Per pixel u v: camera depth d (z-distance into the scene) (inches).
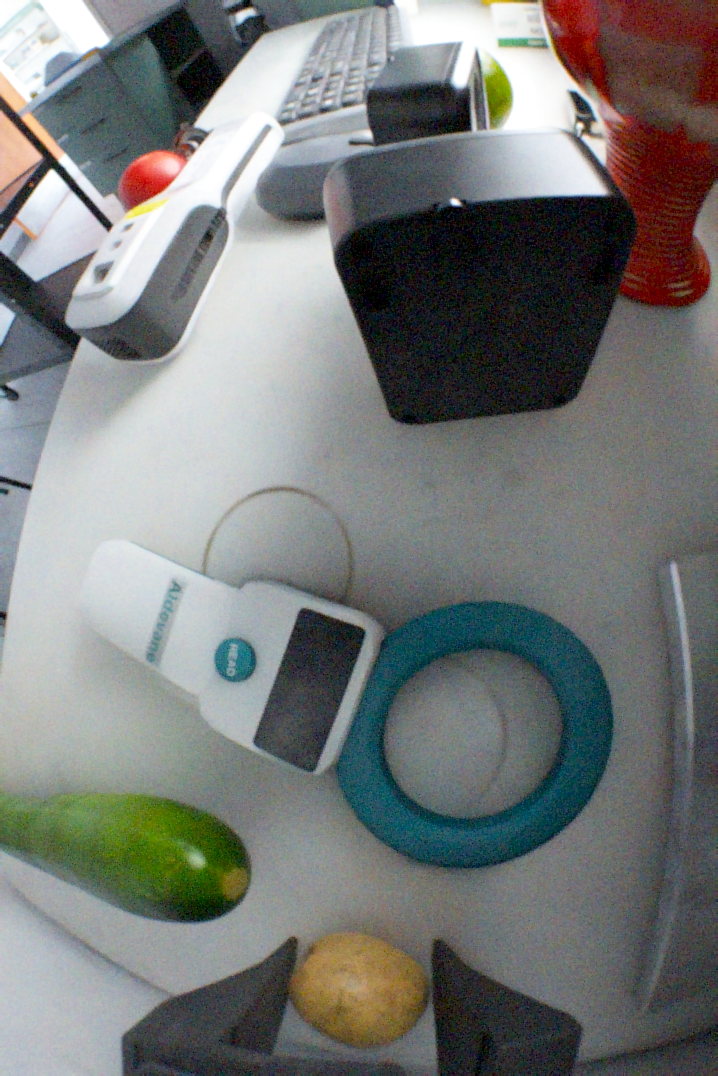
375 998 2.41
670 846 2.85
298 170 8.10
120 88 49.97
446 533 5.80
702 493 4.54
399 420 6.24
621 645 4.41
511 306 3.83
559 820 3.32
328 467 6.76
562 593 4.96
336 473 6.68
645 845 3.12
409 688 5.23
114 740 6.32
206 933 4.45
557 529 5.26
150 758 6.00
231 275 9.27
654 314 5.61
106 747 6.32
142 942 4.56
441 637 4.64
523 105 8.66
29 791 6.48
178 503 7.51
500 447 5.93
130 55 49.11
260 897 4.57
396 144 3.26
